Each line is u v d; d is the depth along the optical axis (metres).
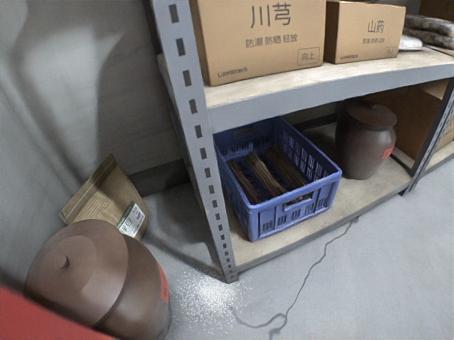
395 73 0.358
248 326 0.559
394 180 0.743
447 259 0.559
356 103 0.693
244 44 0.309
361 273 0.612
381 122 0.601
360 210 0.686
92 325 0.294
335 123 1.076
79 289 0.324
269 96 0.308
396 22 0.355
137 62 0.653
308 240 0.666
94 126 0.729
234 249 0.648
